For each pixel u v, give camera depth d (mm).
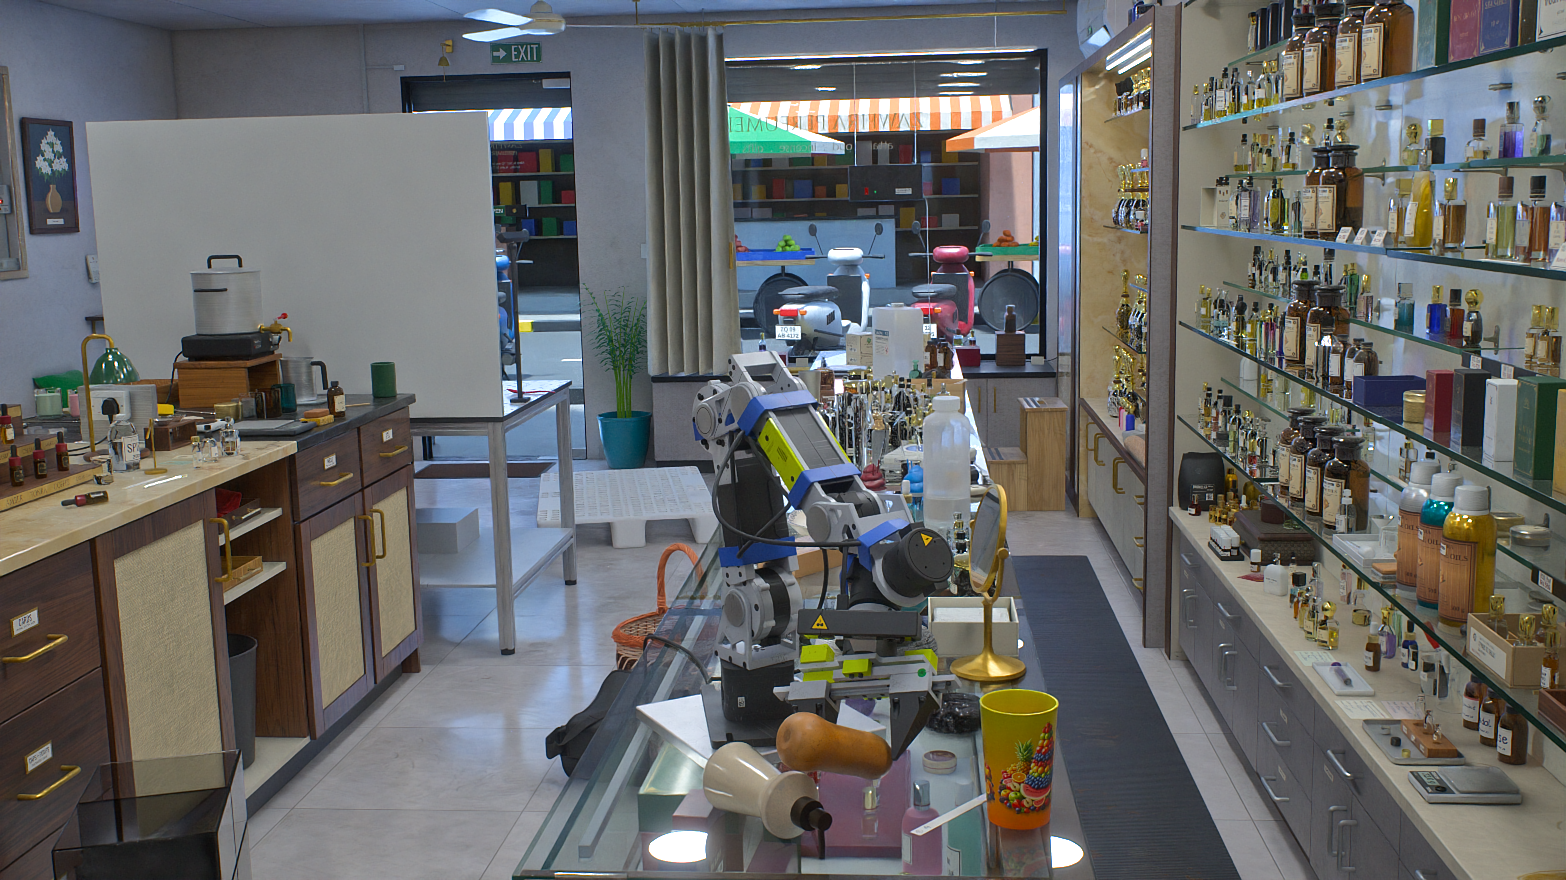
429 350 4995
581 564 6417
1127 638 5184
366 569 4457
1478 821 2415
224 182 4968
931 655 1581
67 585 2888
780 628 1811
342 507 4275
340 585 4271
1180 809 3739
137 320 5069
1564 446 1996
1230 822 3666
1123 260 6912
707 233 8161
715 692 1931
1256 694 3792
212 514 3485
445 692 4776
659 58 8119
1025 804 1551
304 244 4977
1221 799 3804
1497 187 2815
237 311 4622
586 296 8876
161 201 4998
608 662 5048
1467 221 2969
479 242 4923
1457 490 2440
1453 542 2433
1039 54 8492
